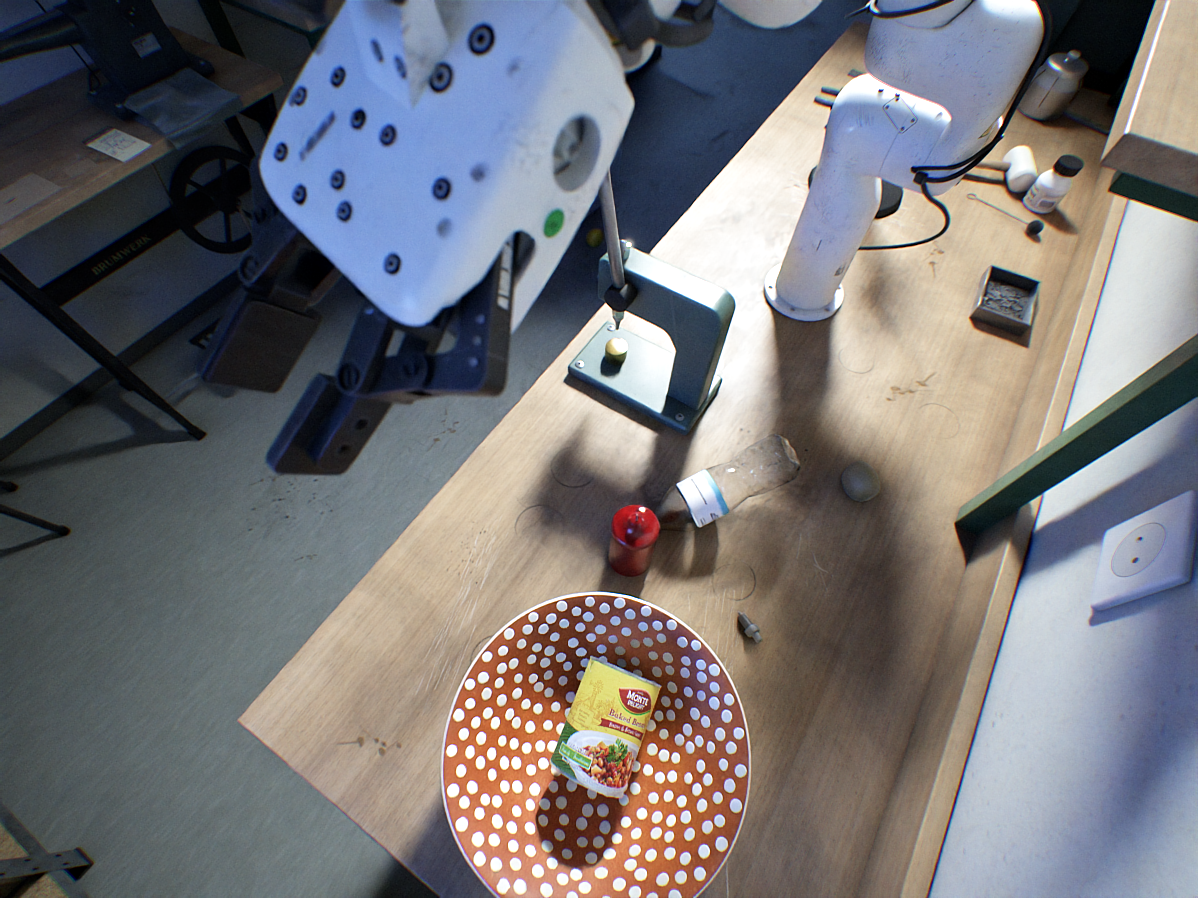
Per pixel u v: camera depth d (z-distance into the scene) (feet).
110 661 4.829
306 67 0.606
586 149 0.583
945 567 2.279
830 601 2.202
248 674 4.802
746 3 0.760
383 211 0.550
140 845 4.209
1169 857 1.022
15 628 4.945
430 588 2.194
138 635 4.938
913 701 2.031
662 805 1.741
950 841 1.606
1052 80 3.667
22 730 4.561
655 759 1.837
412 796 1.857
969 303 2.996
